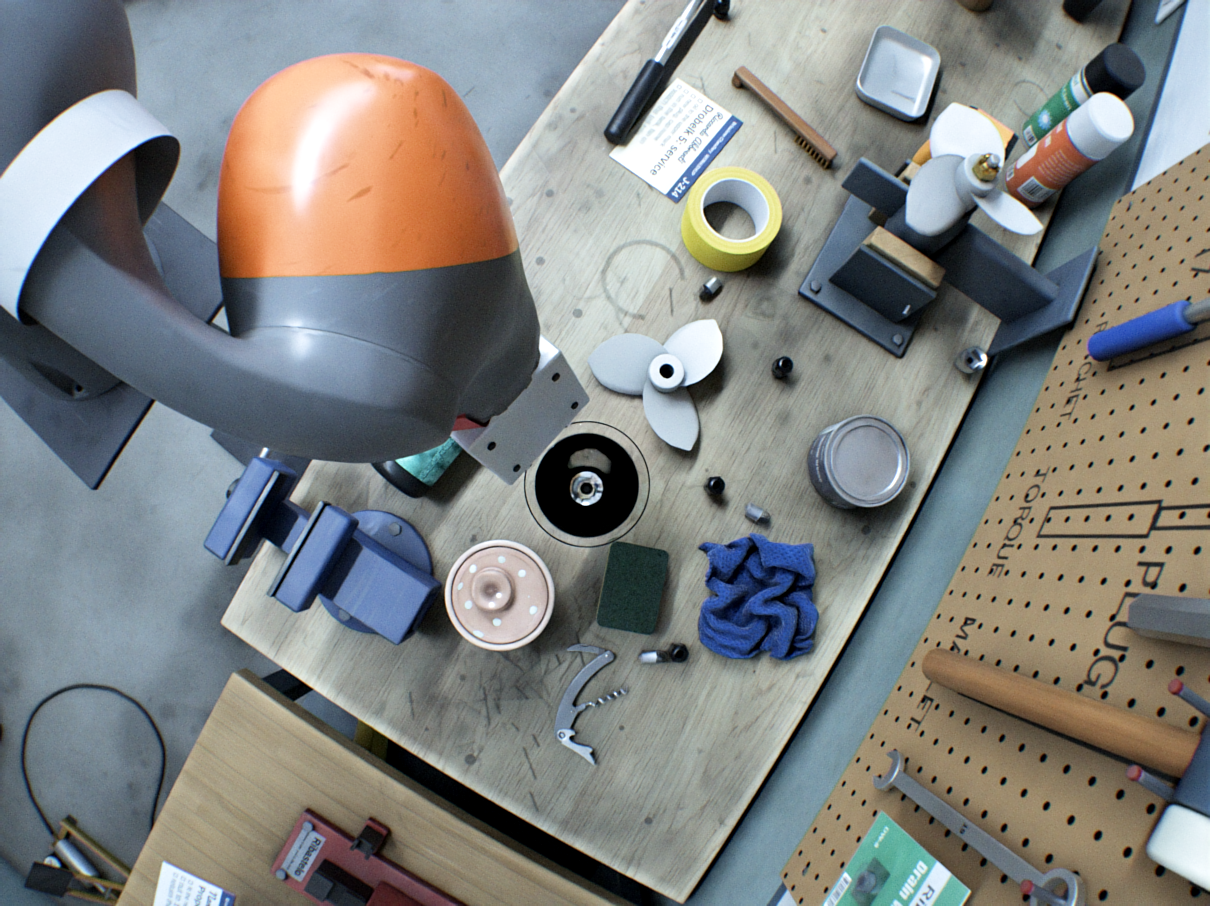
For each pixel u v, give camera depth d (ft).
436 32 5.985
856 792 1.948
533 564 2.447
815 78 2.918
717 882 2.566
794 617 2.585
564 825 2.612
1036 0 3.024
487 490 2.712
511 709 2.644
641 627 2.586
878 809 1.791
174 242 2.630
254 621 2.633
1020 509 1.967
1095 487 1.661
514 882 2.584
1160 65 2.520
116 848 5.248
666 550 2.718
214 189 5.783
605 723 2.653
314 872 2.379
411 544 2.624
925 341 2.830
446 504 2.702
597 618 2.584
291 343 0.835
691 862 2.616
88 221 0.678
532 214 2.812
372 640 2.647
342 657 2.636
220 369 0.785
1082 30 3.022
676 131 2.859
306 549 2.255
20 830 5.207
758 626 2.613
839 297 2.789
